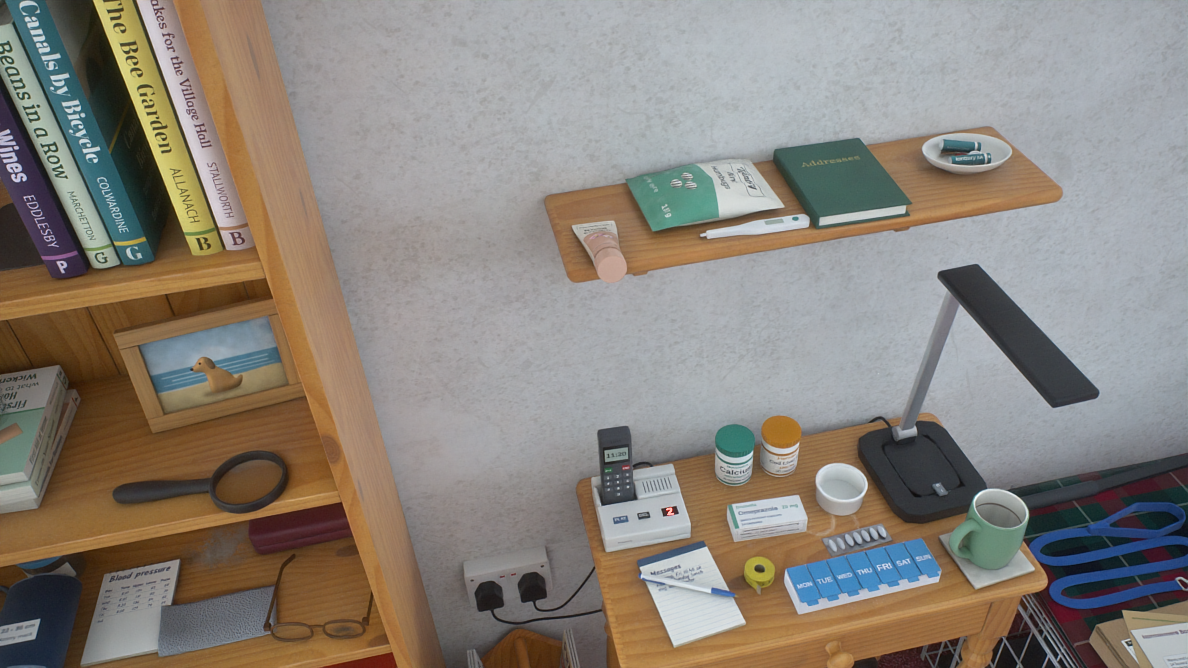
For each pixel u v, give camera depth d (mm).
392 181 1176
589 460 1557
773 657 1364
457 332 1340
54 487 1086
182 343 1109
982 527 1311
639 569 1401
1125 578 1542
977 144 1220
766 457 1506
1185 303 1616
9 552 1017
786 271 1394
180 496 1065
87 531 1033
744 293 1403
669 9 1112
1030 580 1351
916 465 1496
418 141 1150
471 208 1222
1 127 760
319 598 1310
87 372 1219
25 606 1246
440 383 1392
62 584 1283
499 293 1313
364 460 1165
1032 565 1369
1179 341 1675
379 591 1172
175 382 1126
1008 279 1496
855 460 1540
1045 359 1133
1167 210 1473
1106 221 1462
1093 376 1687
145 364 1105
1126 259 1522
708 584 1367
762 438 1505
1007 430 1732
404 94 1110
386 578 1177
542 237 1271
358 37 1059
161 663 1246
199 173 827
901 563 1348
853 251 1396
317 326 987
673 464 1555
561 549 1684
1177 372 1728
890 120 1268
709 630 1310
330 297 1118
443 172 1182
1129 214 1462
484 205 1223
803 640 1307
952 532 1324
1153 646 1395
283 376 1161
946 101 1268
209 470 1093
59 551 1028
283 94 1031
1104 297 1566
